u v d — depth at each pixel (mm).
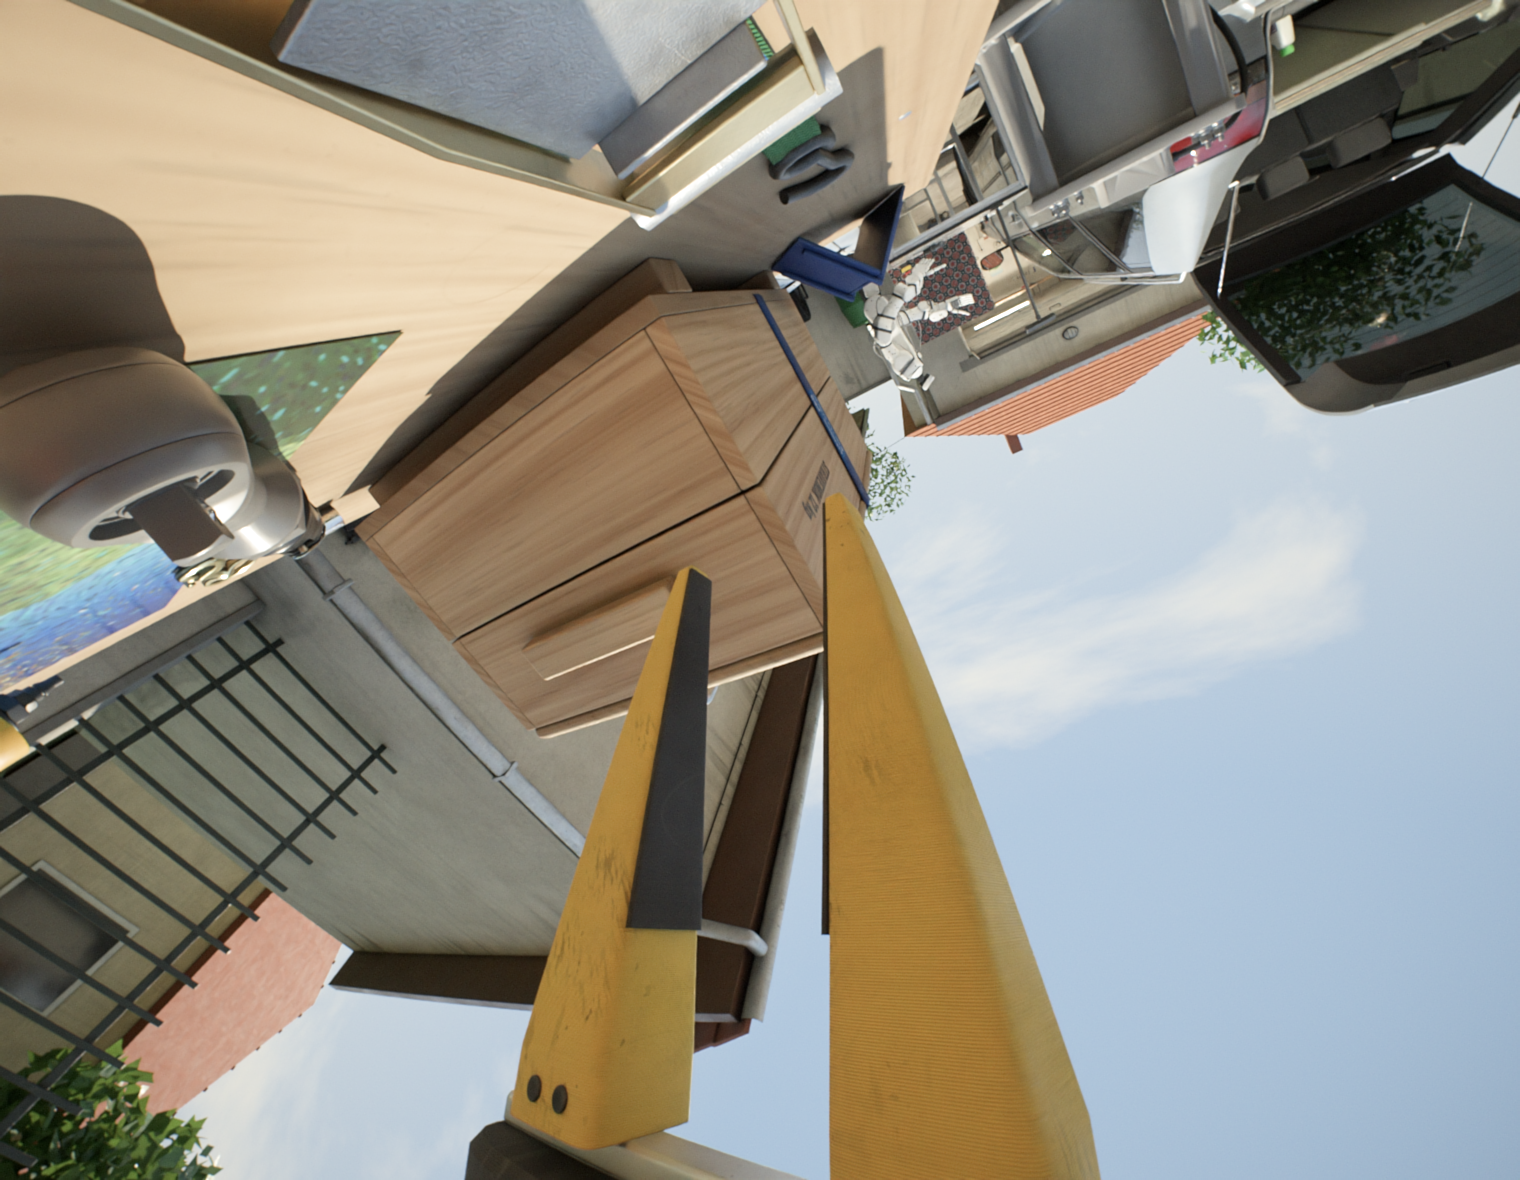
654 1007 97
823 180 292
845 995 68
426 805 2468
